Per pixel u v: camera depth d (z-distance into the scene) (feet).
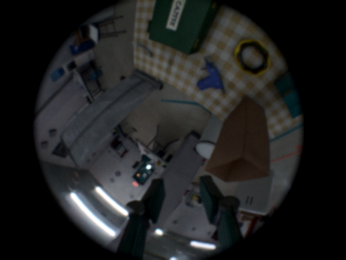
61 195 4.627
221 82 0.868
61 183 5.989
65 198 4.858
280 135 2.291
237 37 0.457
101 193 12.581
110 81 7.541
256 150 0.453
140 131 12.867
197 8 0.312
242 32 0.393
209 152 2.934
